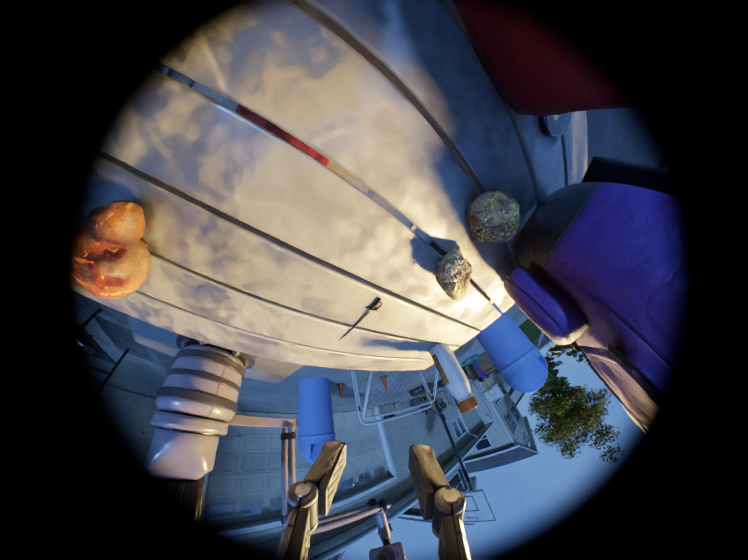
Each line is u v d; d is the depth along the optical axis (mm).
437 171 103
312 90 56
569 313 94
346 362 255
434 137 87
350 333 200
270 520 1182
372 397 3508
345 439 3593
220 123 51
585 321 87
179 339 214
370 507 225
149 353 874
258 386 1770
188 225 75
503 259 190
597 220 69
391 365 317
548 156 107
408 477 3202
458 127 84
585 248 75
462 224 138
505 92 63
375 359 274
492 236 129
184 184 61
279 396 2198
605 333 65
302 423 1377
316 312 161
